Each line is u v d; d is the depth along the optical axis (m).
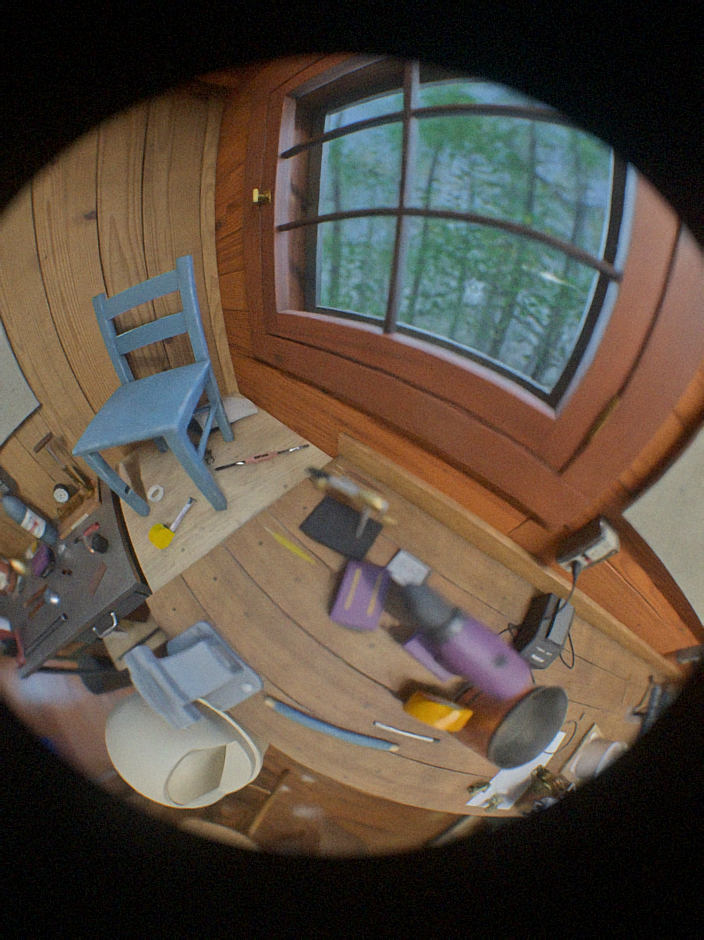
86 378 0.342
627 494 0.128
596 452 0.154
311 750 0.110
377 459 0.485
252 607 0.318
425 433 0.361
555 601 0.237
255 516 0.449
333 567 0.386
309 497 0.490
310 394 0.551
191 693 0.124
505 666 0.099
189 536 0.433
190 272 0.271
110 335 0.283
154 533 0.367
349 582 0.316
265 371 0.637
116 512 0.447
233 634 0.274
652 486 0.076
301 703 0.192
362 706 0.191
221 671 0.180
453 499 0.418
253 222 0.268
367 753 0.104
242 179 0.179
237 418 0.701
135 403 0.320
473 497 0.377
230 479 0.556
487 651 0.117
